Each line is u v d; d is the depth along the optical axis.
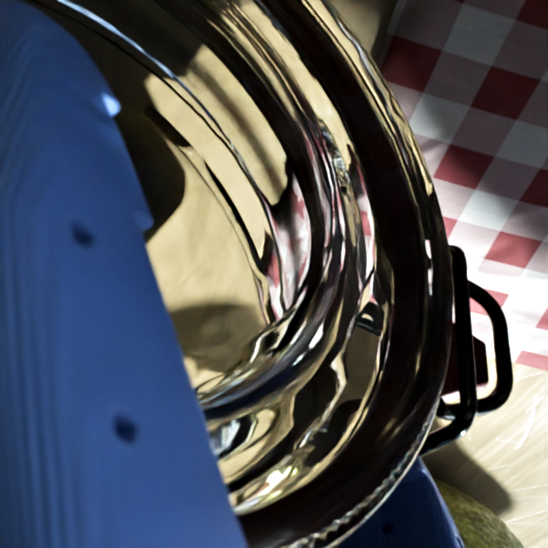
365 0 0.113
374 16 0.115
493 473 0.203
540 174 0.128
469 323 0.095
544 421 0.181
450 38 0.114
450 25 0.112
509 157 0.127
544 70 0.114
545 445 0.188
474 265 0.147
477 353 0.102
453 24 0.112
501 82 0.117
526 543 0.228
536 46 0.112
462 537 0.179
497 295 0.152
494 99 0.120
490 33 0.112
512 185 0.131
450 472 0.208
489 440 0.192
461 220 0.139
